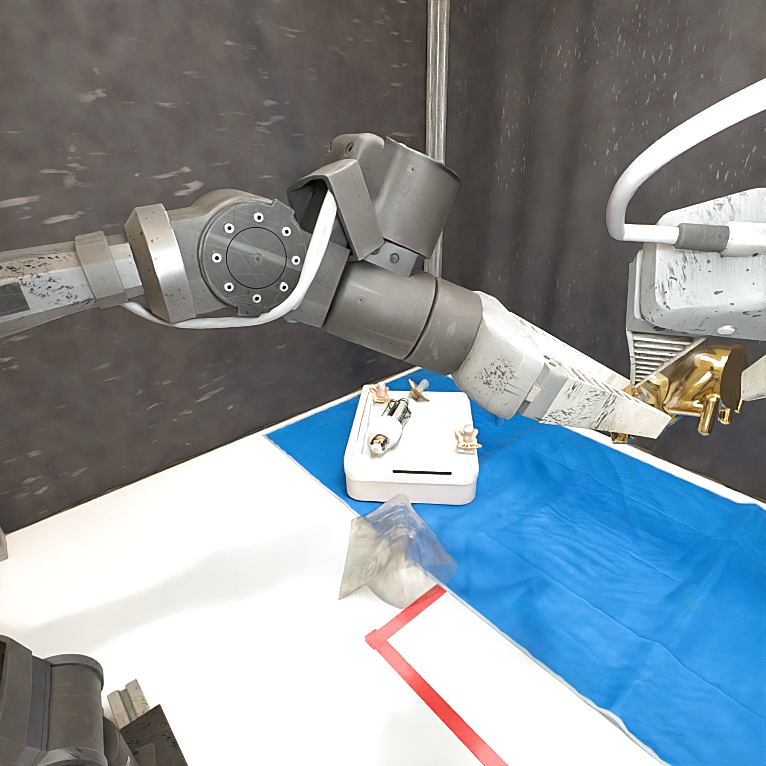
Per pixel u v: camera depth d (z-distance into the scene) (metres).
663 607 0.575
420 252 0.267
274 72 0.739
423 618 0.576
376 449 0.722
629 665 0.510
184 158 0.701
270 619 0.579
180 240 0.215
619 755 0.436
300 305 0.250
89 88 0.600
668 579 0.612
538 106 0.810
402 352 0.288
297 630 0.565
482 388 0.273
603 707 0.471
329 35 0.773
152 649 0.545
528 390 0.260
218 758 0.444
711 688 0.486
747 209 0.157
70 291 0.202
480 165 0.936
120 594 0.613
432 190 0.254
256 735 0.462
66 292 0.201
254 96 0.735
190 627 0.570
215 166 0.737
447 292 0.281
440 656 0.532
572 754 0.439
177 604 0.599
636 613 0.570
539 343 0.341
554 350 0.344
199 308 0.232
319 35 0.762
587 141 0.768
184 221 0.213
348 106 0.844
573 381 0.267
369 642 0.549
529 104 0.824
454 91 0.926
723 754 0.431
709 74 0.617
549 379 0.264
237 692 0.500
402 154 0.247
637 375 0.265
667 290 0.168
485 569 0.638
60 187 0.614
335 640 0.552
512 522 0.714
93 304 0.212
